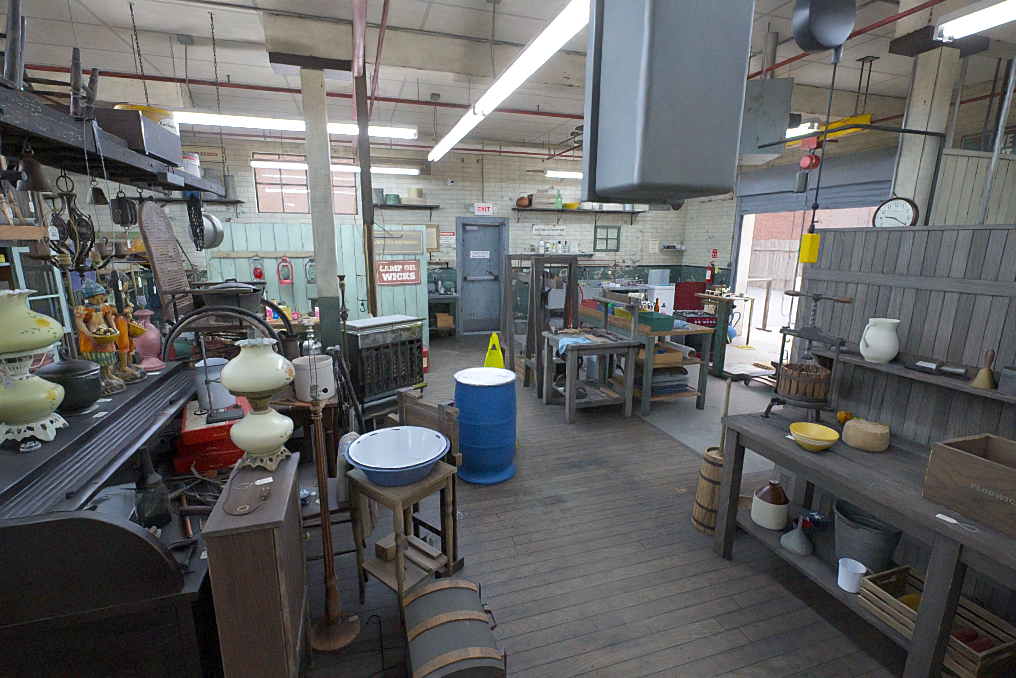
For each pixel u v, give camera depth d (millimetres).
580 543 2716
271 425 1589
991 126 4939
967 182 3572
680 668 1927
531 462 3699
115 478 1911
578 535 2790
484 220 8263
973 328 2011
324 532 1963
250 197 7134
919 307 2199
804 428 2208
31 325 1452
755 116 3759
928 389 2184
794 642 2055
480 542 2719
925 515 1622
